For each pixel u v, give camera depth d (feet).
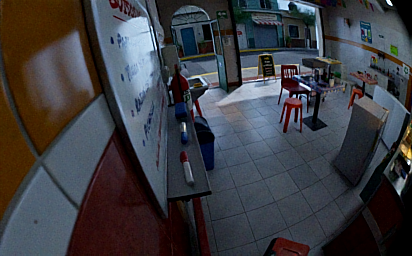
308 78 6.047
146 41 1.686
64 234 0.218
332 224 2.658
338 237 1.740
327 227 2.686
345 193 3.221
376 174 1.602
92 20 0.443
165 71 2.899
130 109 0.797
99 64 0.526
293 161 5.492
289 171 5.153
